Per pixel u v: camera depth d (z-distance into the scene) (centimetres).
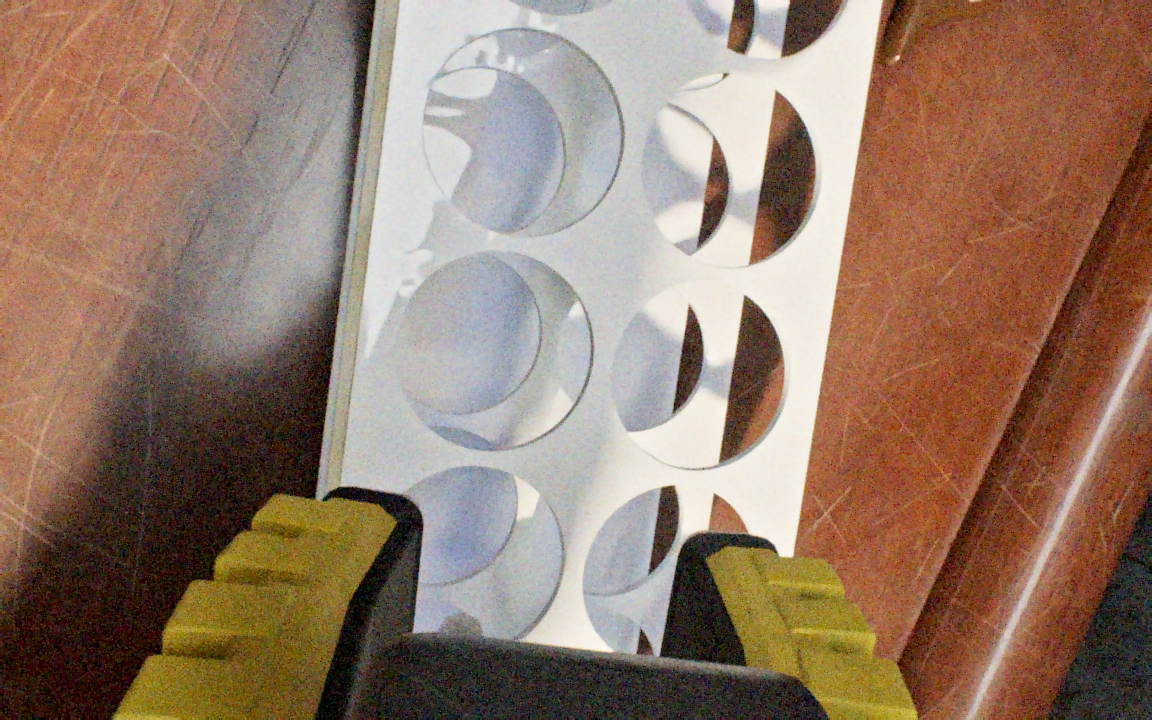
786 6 26.6
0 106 26.2
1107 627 170.5
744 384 32.3
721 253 27.0
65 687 28.2
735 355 32.1
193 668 10.1
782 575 13.4
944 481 34.6
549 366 26.1
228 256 28.0
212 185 27.7
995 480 34.5
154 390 27.9
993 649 33.5
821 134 22.2
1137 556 170.4
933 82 32.8
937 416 34.2
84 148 26.8
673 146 30.3
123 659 28.5
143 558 28.4
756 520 22.9
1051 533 33.4
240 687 9.9
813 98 22.1
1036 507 33.6
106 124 26.9
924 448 34.2
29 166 26.6
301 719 9.8
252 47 27.6
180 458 28.3
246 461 28.8
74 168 26.8
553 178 29.5
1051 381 34.3
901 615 34.8
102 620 28.3
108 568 28.2
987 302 34.2
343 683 10.5
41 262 26.9
